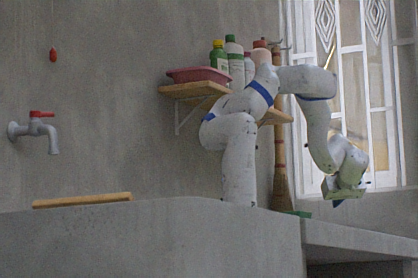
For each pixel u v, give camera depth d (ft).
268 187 12.957
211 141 9.928
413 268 12.981
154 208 6.487
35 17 8.638
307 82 10.317
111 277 6.548
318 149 11.000
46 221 6.796
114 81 9.726
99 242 6.615
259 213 7.310
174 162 10.680
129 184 9.786
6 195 8.026
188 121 11.077
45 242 6.778
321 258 10.434
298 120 13.903
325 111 10.927
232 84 11.457
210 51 11.779
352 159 11.137
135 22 10.221
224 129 9.794
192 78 10.451
